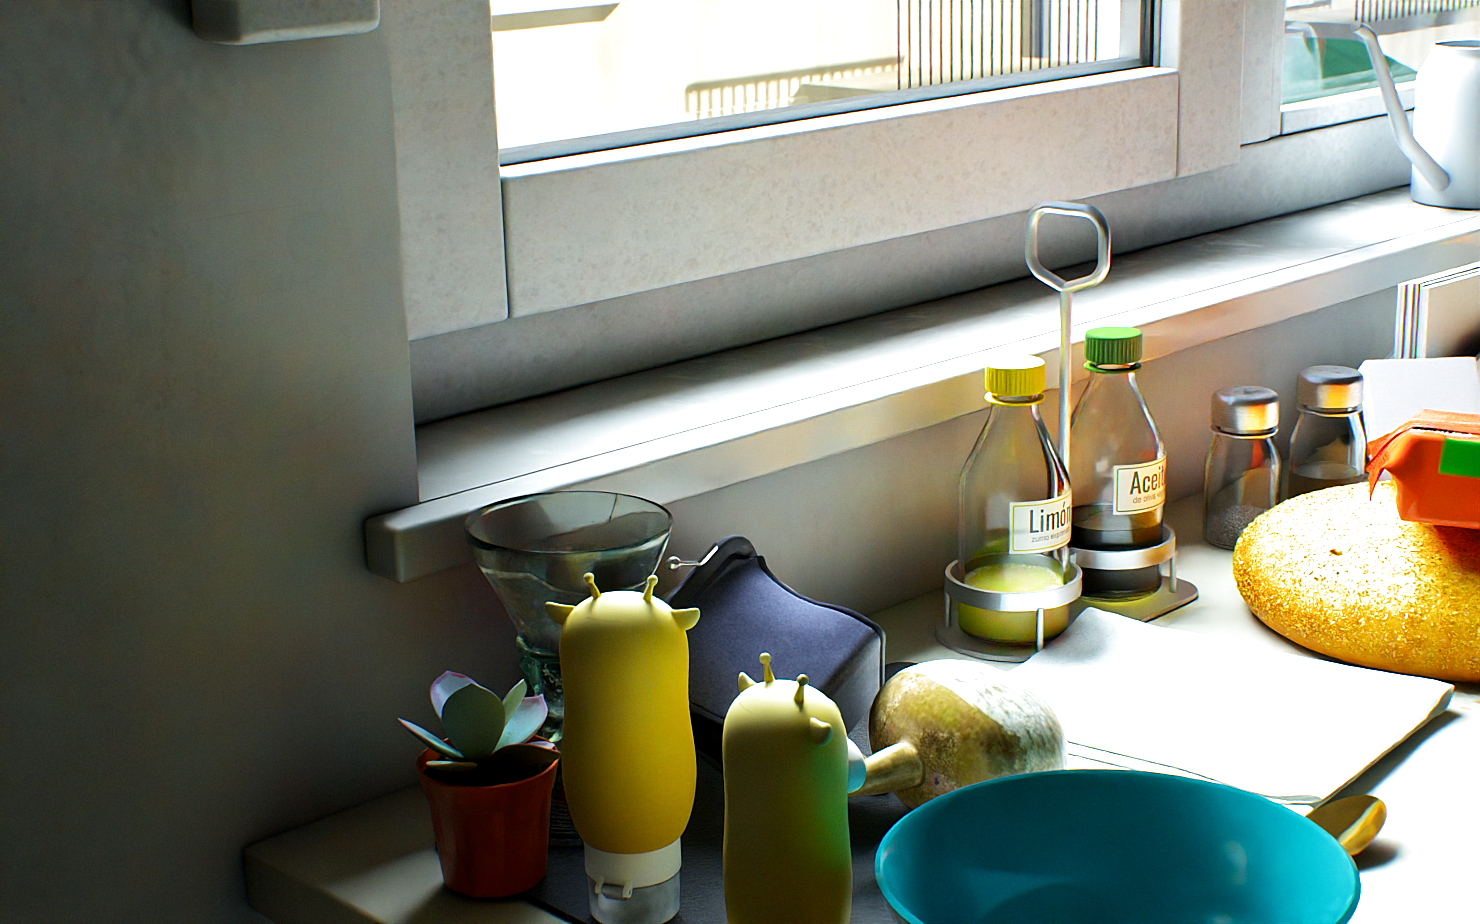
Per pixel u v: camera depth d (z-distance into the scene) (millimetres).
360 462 933
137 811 889
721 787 964
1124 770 815
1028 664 1091
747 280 1212
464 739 860
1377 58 1497
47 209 816
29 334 820
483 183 1051
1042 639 1106
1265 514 1192
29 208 811
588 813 830
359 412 928
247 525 900
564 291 1098
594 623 812
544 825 875
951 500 1208
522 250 1075
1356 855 894
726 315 1206
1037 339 1222
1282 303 1354
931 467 1192
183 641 889
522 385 1116
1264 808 787
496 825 858
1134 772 814
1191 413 1352
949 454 1200
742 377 1156
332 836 933
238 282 877
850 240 1233
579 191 1093
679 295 1179
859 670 927
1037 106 1324
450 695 853
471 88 1036
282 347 896
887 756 887
